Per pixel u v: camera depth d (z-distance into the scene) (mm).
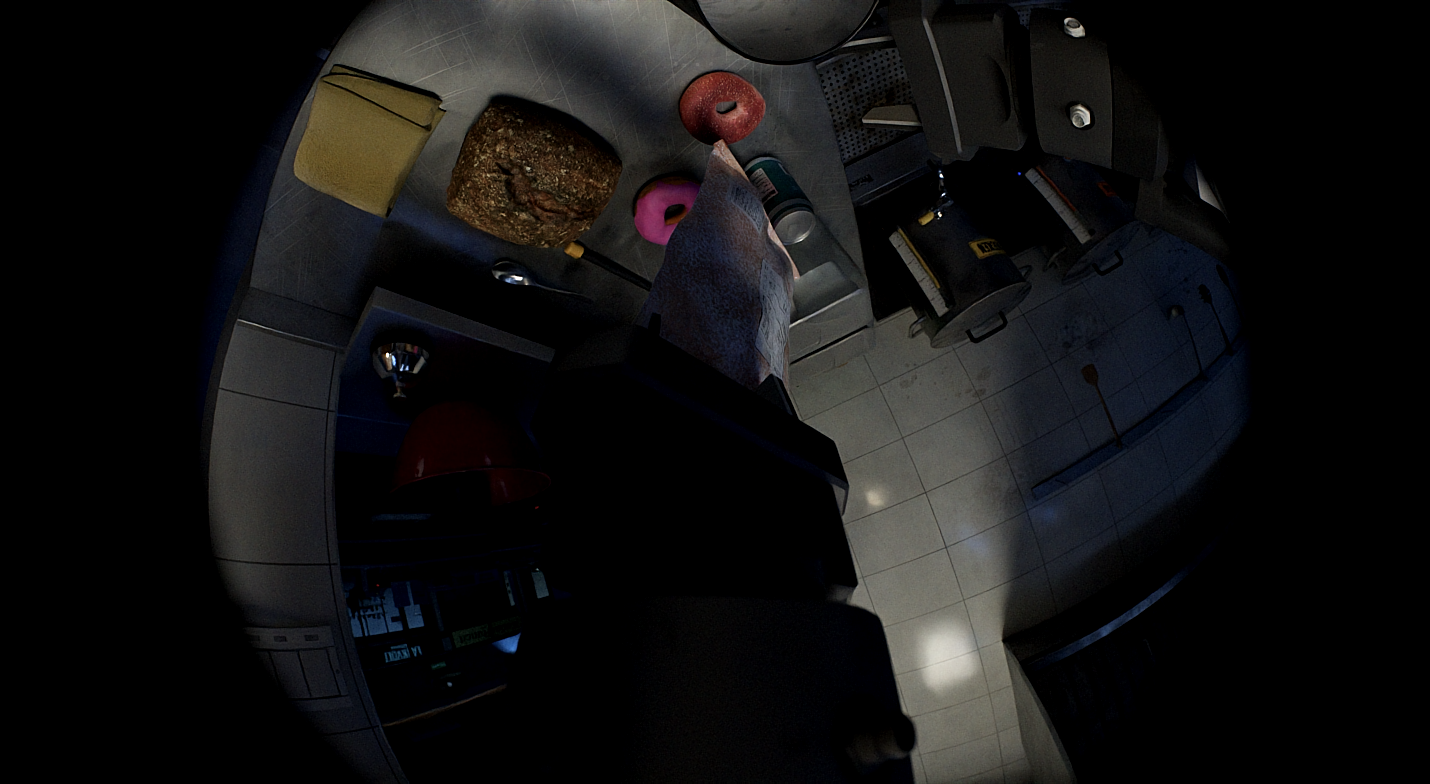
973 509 998
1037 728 488
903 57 141
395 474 396
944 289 800
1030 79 99
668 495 75
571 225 330
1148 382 754
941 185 696
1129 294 812
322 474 285
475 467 422
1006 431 990
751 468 100
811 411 1298
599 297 564
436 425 436
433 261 366
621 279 544
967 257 764
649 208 396
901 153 840
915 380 1154
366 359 343
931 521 1052
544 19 187
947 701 879
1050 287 969
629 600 50
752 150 396
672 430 90
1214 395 576
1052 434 915
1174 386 692
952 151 177
